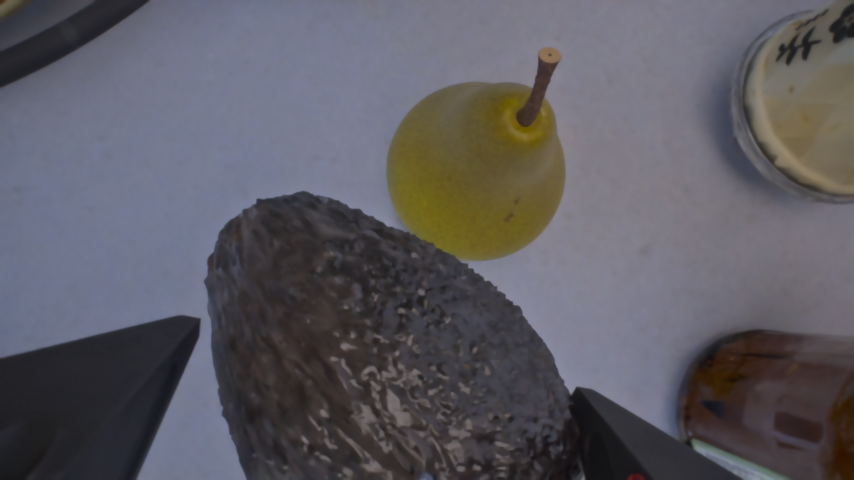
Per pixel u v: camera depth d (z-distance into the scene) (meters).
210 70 0.271
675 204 0.285
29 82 0.262
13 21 0.265
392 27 0.283
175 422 0.247
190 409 0.248
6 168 0.255
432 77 0.282
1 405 0.067
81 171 0.258
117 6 0.099
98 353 0.084
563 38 0.292
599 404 0.113
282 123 0.271
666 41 0.297
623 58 0.293
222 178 0.264
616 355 0.270
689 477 0.091
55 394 0.072
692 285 0.279
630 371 0.270
